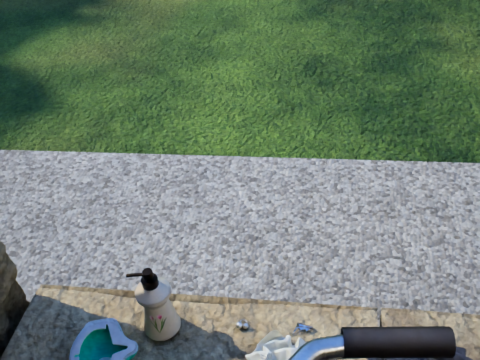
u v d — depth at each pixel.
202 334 1.136
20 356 1.128
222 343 1.116
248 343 1.111
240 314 1.165
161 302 1.056
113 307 1.204
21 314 1.260
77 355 1.081
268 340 1.096
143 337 1.141
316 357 0.571
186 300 1.214
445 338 0.575
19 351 1.137
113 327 1.091
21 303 1.255
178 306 1.193
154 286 1.051
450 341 0.574
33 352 1.133
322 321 1.135
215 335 1.132
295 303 1.177
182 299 1.215
